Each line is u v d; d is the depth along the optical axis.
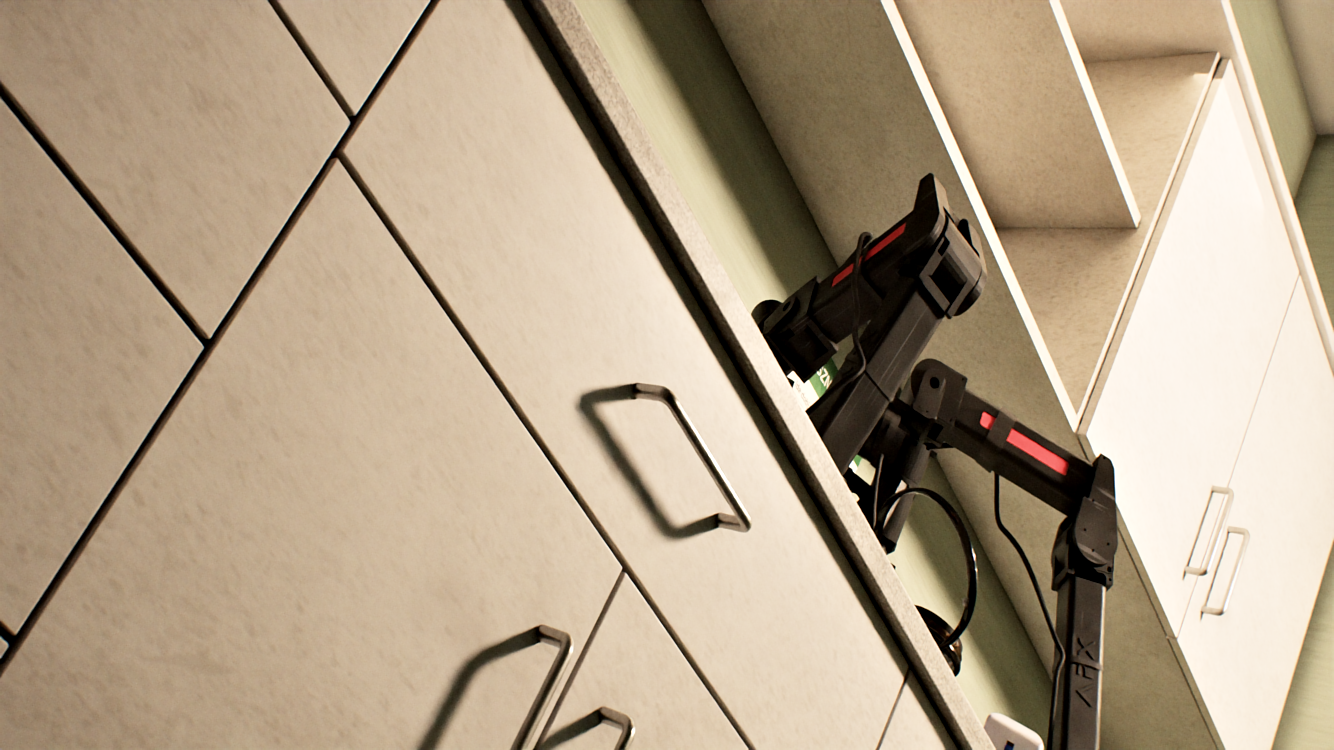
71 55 0.815
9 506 0.803
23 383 0.805
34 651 0.816
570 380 1.076
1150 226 2.238
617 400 1.109
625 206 1.106
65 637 0.827
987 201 2.408
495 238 1.023
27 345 0.806
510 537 1.043
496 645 1.039
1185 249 2.280
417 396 0.983
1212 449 2.372
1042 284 2.304
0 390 0.797
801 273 2.128
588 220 1.081
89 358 0.830
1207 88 2.345
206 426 0.880
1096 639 1.805
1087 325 2.201
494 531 1.033
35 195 0.805
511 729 1.052
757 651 1.231
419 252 0.979
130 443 0.848
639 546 1.131
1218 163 2.343
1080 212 2.298
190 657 0.880
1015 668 2.566
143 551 0.856
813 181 2.077
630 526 1.124
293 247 0.915
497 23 1.016
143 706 0.861
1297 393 2.586
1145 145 2.342
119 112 0.835
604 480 1.103
